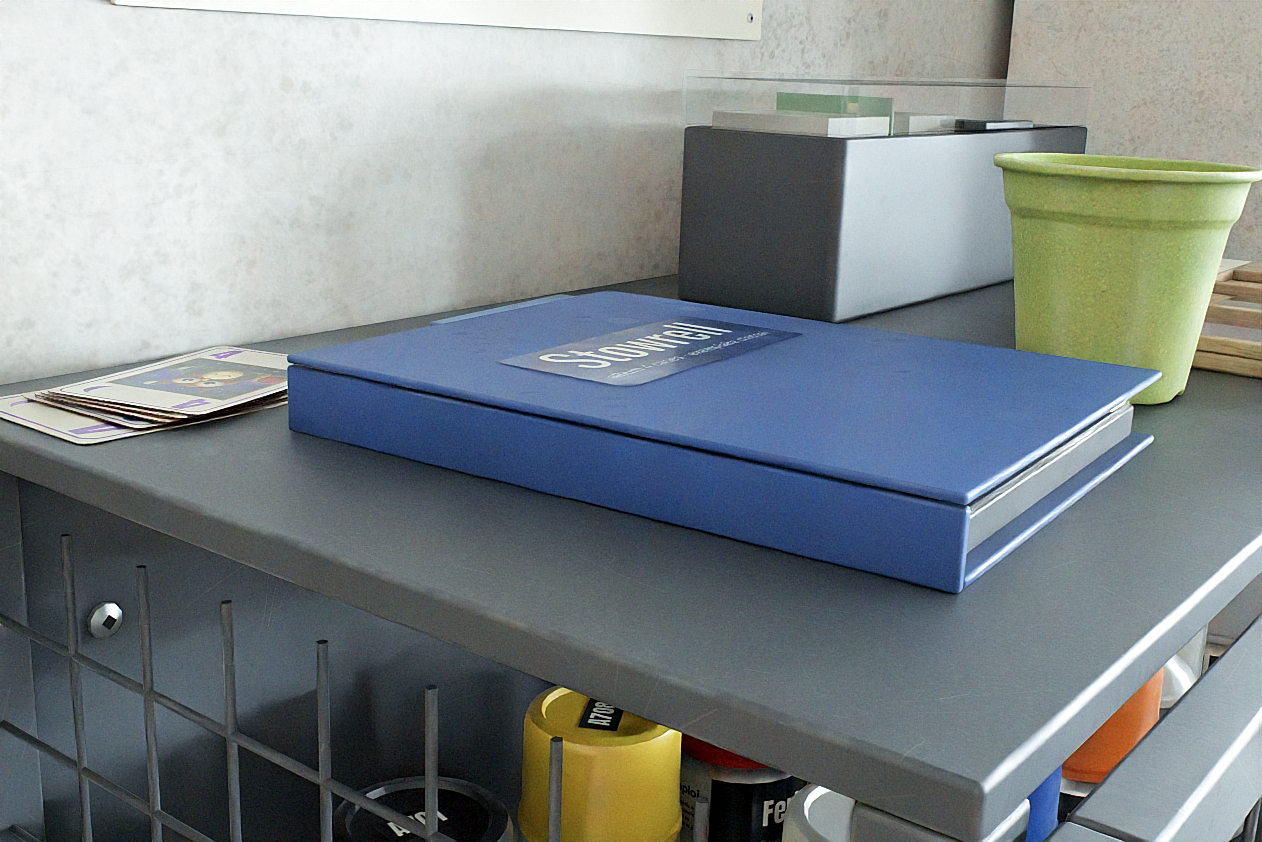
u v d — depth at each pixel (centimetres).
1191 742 29.1
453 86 64.1
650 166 76.8
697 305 54.4
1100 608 31.8
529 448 38.5
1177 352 50.8
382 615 32.7
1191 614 32.6
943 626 30.5
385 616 32.6
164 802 55.8
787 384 41.7
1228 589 35.0
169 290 54.2
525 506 37.4
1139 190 47.9
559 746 31.5
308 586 34.2
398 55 61.2
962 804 24.0
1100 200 48.5
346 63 59.0
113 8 50.3
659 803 54.0
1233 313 65.0
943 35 101.3
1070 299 50.4
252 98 55.6
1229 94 97.0
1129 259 49.1
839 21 89.6
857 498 33.2
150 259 53.3
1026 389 42.2
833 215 63.2
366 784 64.8
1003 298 74.2
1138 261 49.0
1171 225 48.5
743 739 26.7
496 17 64.8
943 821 24.3
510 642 30.1
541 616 30.2
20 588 47.7
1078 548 35.8
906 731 25.6
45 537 49.5
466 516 36.5
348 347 44.6
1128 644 29.9
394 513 36.5
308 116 58.0
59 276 50.5
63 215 50.2
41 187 49.4
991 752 24.9
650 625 29.9
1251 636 34.7
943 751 24.9
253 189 56.5
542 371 42.2
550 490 38.4
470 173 66.0
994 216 76.4
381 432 41.6
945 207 71.4
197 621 55.5
